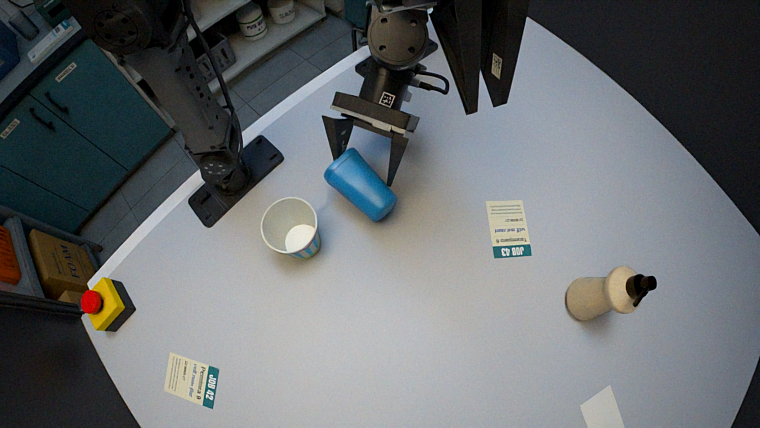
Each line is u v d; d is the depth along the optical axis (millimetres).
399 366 464
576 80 640
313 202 545
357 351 472
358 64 628
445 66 640
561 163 569
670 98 551
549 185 555
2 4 699
